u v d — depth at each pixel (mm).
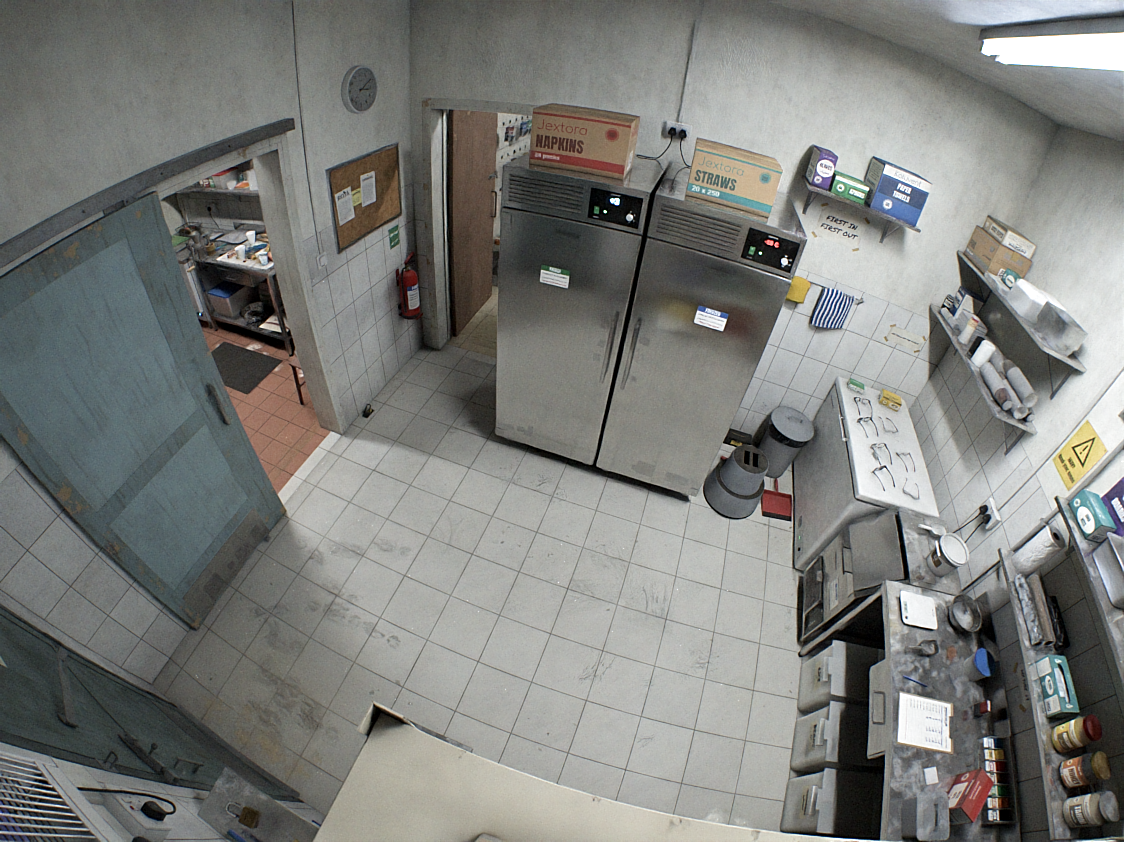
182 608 1959
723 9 1827
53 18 680
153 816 519
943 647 1489
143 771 756
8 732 422
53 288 1038
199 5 1126
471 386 3822
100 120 1007
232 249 3583
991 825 899
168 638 1919
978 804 894
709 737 2013
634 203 1957
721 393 2443
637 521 3013
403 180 3035
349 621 2330
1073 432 1286
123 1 854
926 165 1917
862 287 2541
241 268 3375
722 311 2145
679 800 1770
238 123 1608
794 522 3072
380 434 3359
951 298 2220
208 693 1854
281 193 2061
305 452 3159
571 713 2100
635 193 1928
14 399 976
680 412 2620
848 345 2822
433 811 333
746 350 2229
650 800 1774
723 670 2294
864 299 2582
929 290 2349
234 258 3448
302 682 2029
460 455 3291
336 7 1767
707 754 1945
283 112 1822
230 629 2149
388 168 2802
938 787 1058
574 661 2312
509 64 2393
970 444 2072
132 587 1665
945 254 2168
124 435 1496
